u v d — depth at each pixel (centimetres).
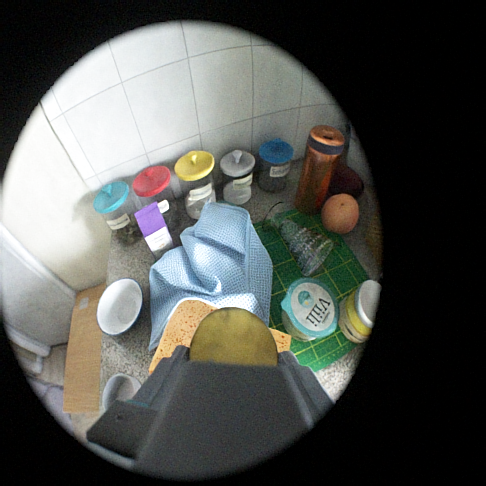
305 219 40.8
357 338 23.1
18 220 48.3
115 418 5.4
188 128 42.3
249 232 35.6
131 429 5.0
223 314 14.9
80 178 45.4
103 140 39.9
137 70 31.9
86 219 54.8
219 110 40.6
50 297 89.0
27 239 54.1
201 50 31.4
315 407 6.3
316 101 41.3
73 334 68.3
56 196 47.0
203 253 36.9
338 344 26.0
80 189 47.5
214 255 36.7
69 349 65.1
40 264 62.1
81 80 30.3
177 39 29.2
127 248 49.4
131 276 43.9
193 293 31.8
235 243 36.1
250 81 36.9
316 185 34.7
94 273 73.8
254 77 36.4
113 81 32.2
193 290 31.6
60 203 48.8
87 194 49.1
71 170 43.3
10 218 46.9
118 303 39.0
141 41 28.2
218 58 32.8
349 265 32.4
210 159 41.0
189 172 40.1
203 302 29.2
